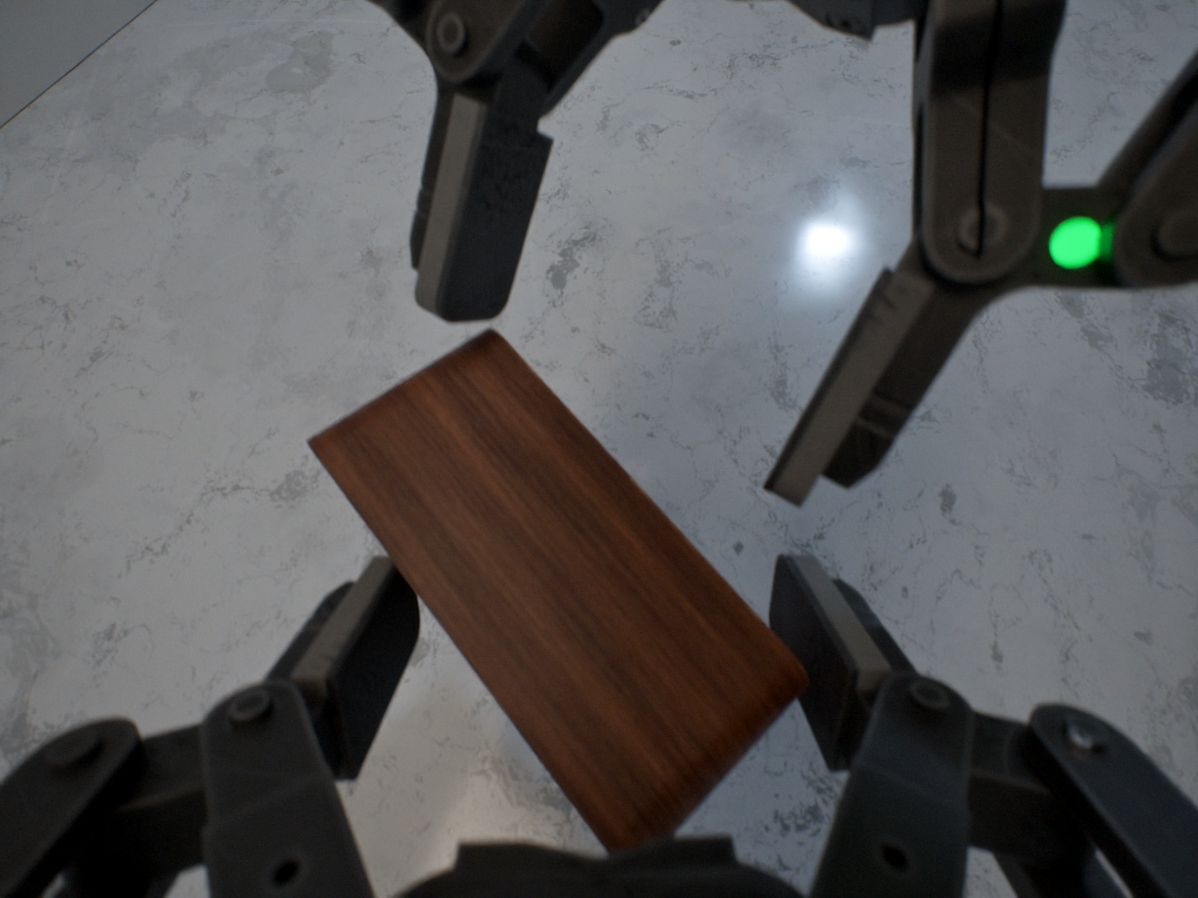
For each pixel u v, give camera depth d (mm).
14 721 214
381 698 103
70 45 375
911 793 61
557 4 99
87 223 320
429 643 221
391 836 195
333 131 347
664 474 248
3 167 342
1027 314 277
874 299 76
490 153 96
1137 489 239
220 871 53
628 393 265
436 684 215
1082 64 353
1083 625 217
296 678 84
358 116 352
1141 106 336
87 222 321
